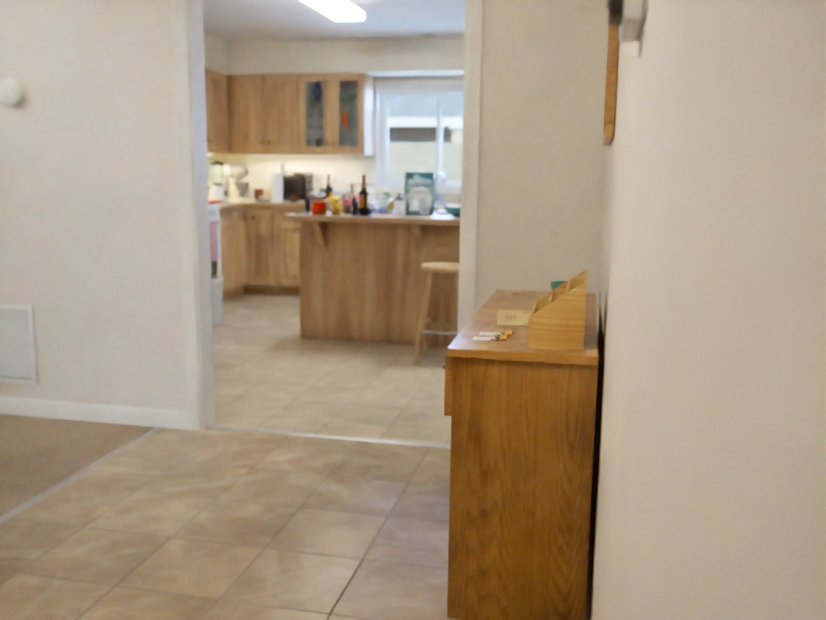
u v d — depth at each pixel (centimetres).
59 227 377.9
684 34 48.6
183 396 378.5
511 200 331.4
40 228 380.1
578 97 319.3
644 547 58.6
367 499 301.2
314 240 577.2
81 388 389.6
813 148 18.9
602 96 317.3
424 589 236.6
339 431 379.7
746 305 25.9
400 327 574.1
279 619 219.8
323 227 567.0
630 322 90.5
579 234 327.8
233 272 754.1
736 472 26.2
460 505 197.7
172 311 372.5
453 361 192.1
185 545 262.4
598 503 181.3
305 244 579.1
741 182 27.8
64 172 372.7
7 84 366.9
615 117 198.6
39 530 271.8
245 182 776.3
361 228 568.3
